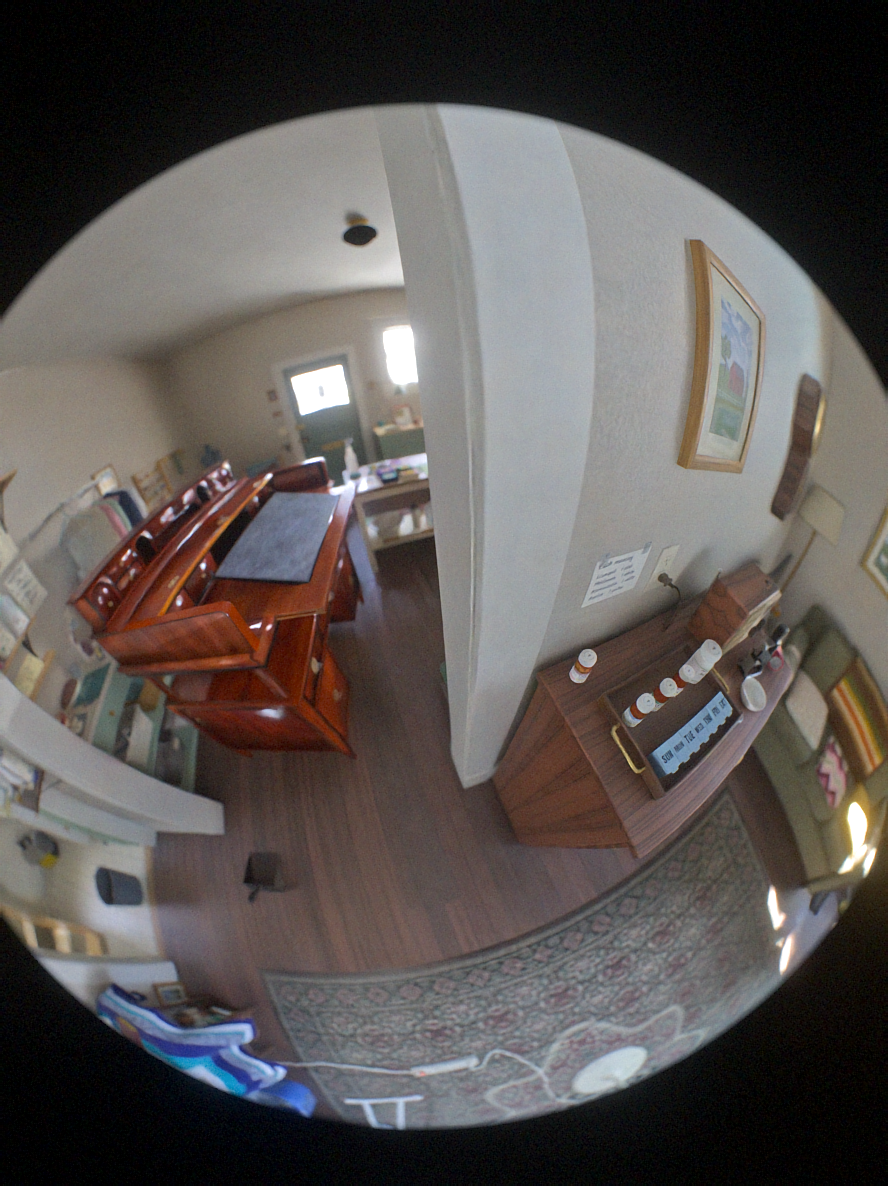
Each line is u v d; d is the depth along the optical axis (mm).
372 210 500
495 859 996
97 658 915
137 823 876
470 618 391
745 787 802
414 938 750
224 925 690
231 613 602
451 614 495
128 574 692
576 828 488
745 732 318
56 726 408
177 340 1423
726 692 366
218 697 935
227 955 548
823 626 607
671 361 171
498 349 151
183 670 721
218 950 556
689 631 517
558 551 319
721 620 410
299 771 1384
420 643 1931
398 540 2447
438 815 1183
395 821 1179
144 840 881
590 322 134
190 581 795
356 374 2857
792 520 762
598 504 309
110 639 601
